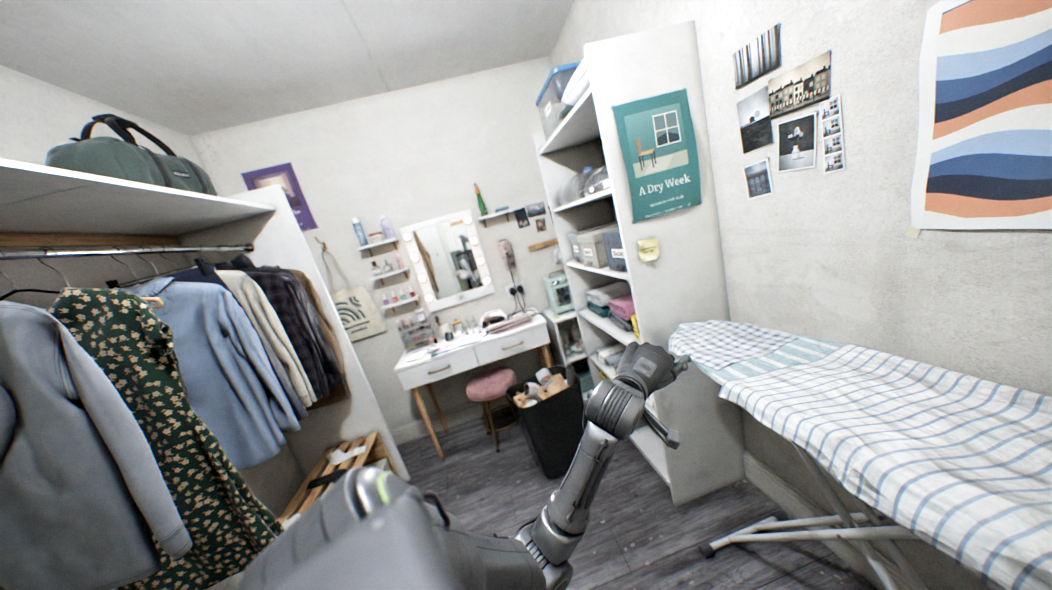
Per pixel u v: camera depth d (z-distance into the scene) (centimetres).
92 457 67.2
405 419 244.5
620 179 106.0
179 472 90.4
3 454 64.3
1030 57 47.6
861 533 65.8
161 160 119.4
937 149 59.4
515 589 41.2
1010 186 52.8
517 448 205.0
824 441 55.6
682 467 135.8
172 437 88.7
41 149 114.8
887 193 68.4
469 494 178.9
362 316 219.5
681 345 101.1
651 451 161.5
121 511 70.0
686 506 138.5
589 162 184.4
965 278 61.2
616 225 153.4
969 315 62.2
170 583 96.1
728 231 112.9
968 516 40.0
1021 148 50.8
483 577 32.1
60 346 66.1
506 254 208.2
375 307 221.5
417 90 202.3
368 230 213.4
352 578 13.2
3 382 63.6
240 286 121.4
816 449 56.5
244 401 115.7
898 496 45.5
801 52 75.6
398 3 133.1
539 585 47.0
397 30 148.5
